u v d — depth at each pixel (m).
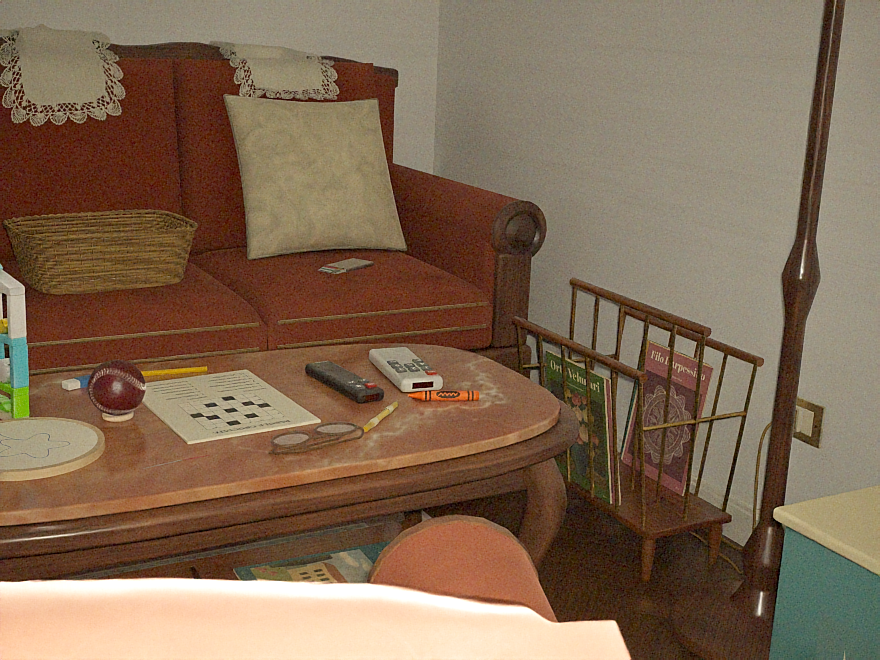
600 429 2.164
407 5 3.150
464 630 0.216
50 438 1.416
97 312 2.174
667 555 2.231
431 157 3.301
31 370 2.098
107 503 1.271
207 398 1.605
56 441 1.408
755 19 2.142
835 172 2.006
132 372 1.500
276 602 0.230
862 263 1.972
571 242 2.734
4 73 2.510
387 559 0.885
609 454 2.165
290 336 2.331
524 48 2.837
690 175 2.340
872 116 1.925
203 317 2.244
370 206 2.729
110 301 2.226
